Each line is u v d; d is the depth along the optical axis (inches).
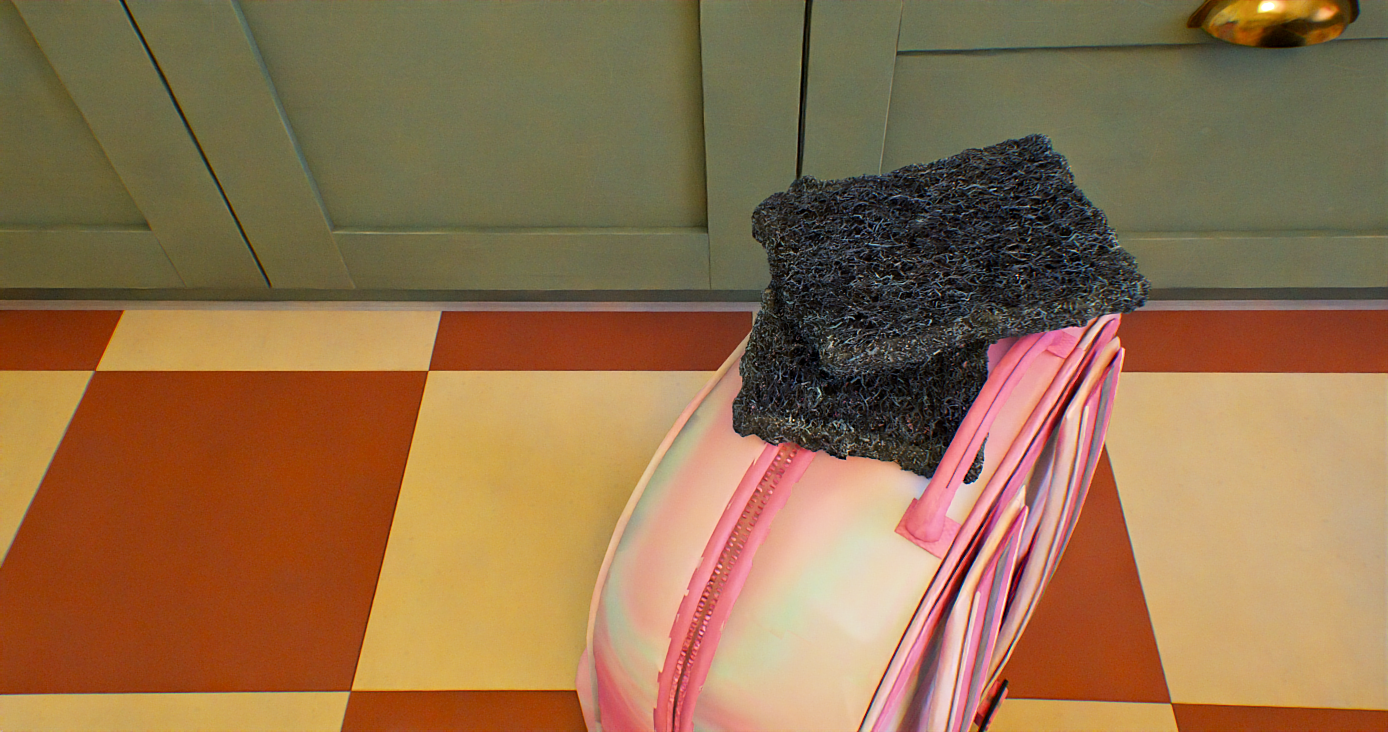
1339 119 32.22
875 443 17.36
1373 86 31.33
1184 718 32.51
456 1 29.74
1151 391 39.71
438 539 36.75
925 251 18.48
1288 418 38.85
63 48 31.00
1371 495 36.91
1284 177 33.93
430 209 35.72
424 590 35.62
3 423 40.25
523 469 38.34
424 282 38.01
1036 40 29.91
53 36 30.70
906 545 17.03
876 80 30.96
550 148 33.57
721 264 36.91
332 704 33.43
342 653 34.40
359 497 37.85
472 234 36.12
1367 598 34.69
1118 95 31.65
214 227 36.21
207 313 43.24
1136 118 32.27
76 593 36.00
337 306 42.95
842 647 16.96
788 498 17.63
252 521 37.41
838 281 17.82
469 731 32.77
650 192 34.86
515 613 35.01
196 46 30.78
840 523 17.33
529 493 37.73
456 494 37.80
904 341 17.09
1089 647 33.87
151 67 31.38
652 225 36.00
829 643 17.03
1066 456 19.74
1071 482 20.71
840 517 17.36
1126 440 38.44
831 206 18.98
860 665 16.86
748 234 35.77
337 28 30.53
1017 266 17.93
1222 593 34.88
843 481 17.59
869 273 18.06
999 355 19.03
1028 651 33.82
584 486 37.84
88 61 31.30
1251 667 33.41
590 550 36.30
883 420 17.42
